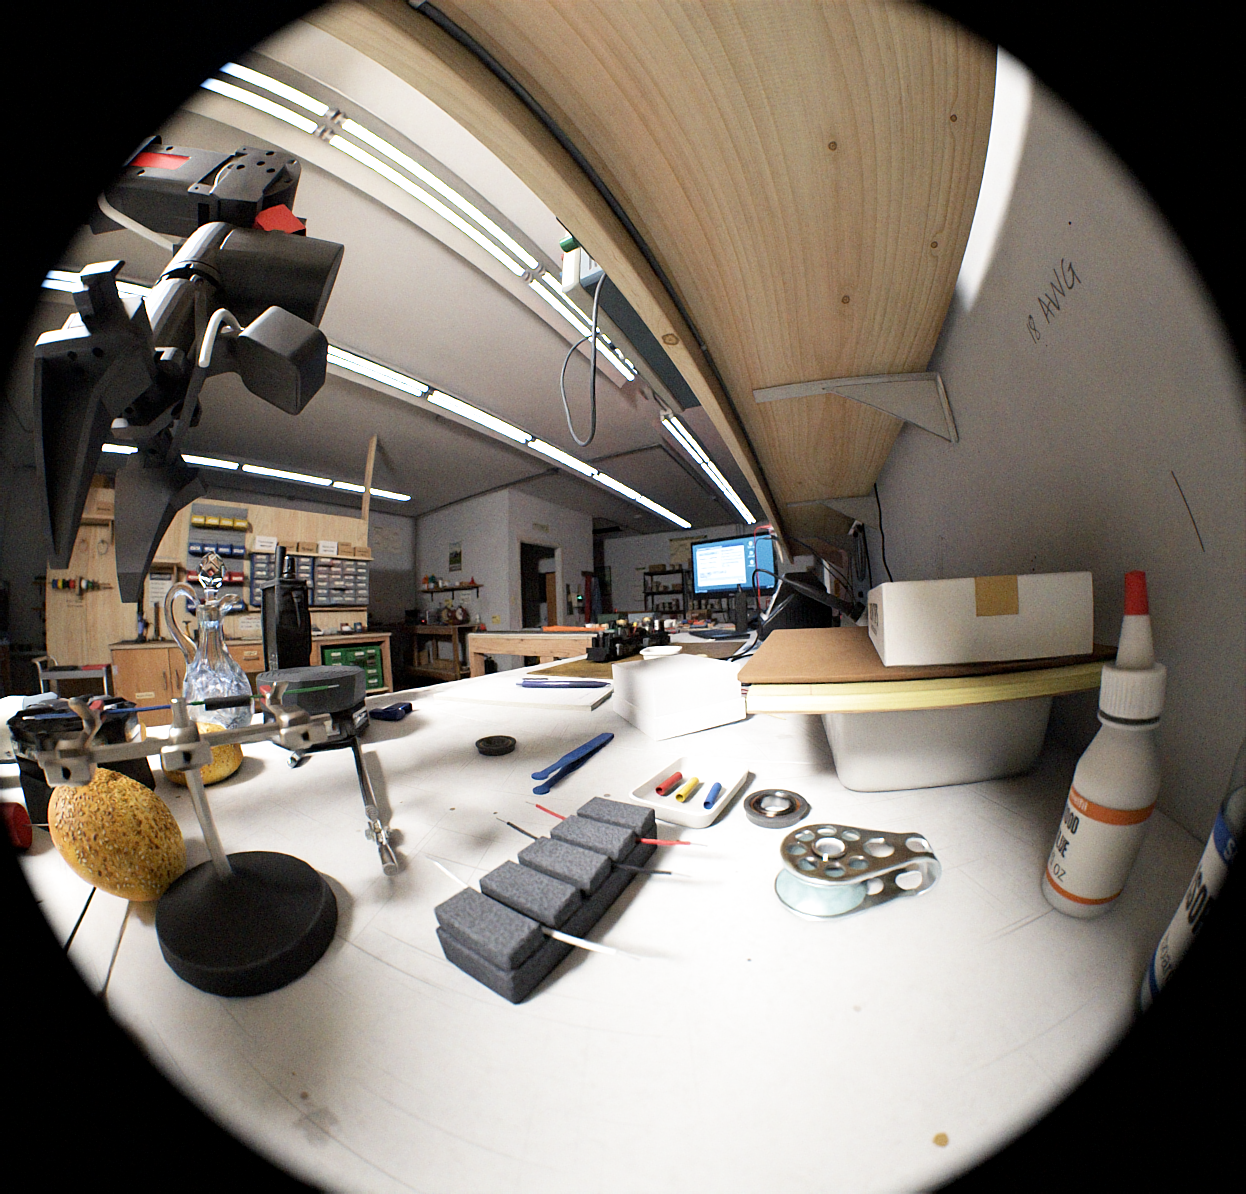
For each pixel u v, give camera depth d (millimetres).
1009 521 231
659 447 3990
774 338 319
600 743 297
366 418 2634
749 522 7487
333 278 140
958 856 99
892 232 155
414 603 6080
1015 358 159
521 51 52
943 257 158
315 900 79
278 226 89
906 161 91
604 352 2155
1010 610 119
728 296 265
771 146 113
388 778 216
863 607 549
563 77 73
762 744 280
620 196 164
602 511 6687
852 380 368
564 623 6086
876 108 63
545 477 4762
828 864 100
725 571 2025
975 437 269
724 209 171
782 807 179
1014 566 230
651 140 119
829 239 181
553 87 78
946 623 138
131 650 903
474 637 2195
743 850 146
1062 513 150
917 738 160
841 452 605
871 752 171
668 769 227
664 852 151
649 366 418
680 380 450
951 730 152
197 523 1491
